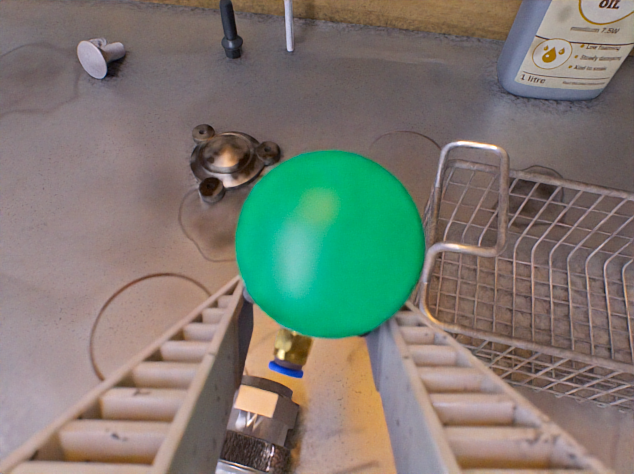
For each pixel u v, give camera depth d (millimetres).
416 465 75
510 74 438
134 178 398
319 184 88
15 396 299
